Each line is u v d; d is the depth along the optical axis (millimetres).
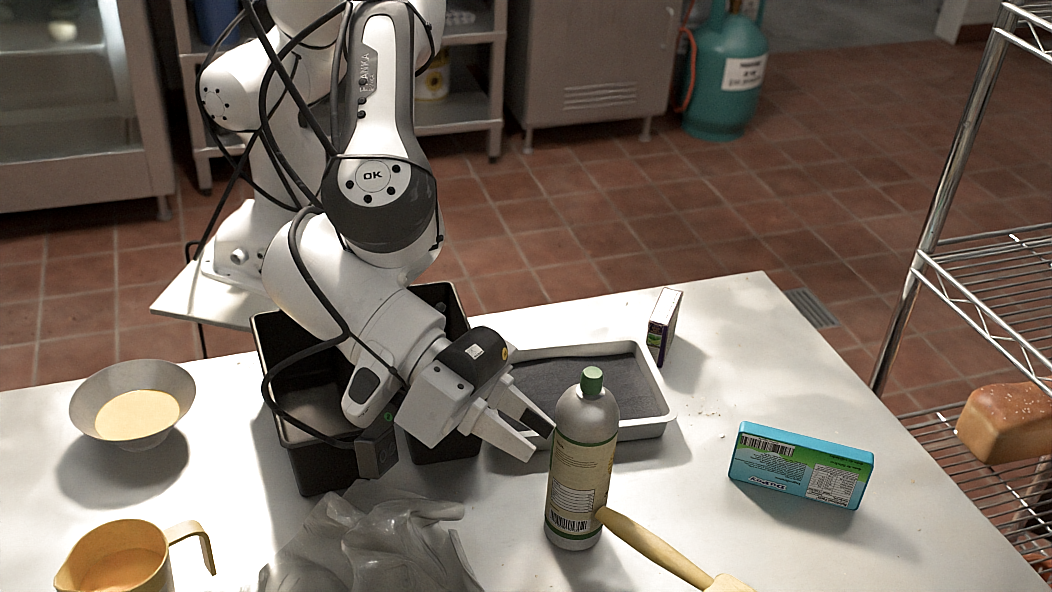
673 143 3774
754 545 1077
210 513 1071
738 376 1307
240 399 1218
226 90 1292
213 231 3106
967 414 1498
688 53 3694
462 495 1112
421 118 3425
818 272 3111
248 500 1088
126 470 1114
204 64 1329
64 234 3046
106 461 1123
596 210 3340
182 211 3190
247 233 1511
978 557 1081
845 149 3815
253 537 1048
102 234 3058
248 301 1514
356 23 923
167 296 1512
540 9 3261
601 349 1291
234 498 1089
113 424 1135
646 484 1141
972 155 3836
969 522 1121
